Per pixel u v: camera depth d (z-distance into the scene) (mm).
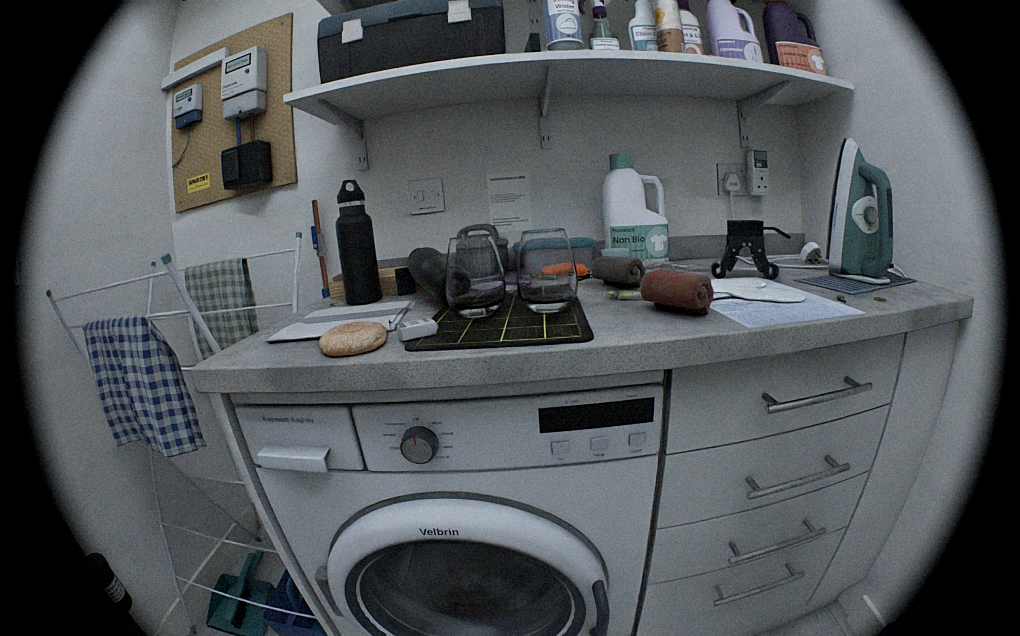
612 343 421
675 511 521
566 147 948
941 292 457
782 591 590
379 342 467
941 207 465
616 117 927
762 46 856
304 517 537
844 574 591
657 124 928
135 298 836
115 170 723
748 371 467
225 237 1005
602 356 422
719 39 723
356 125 892
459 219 994
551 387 472
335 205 986
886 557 557
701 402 477
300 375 433
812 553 563
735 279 651
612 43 750
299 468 476
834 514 538
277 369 431
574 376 428
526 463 496
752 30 716
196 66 836
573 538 513
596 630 480
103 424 660
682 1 723
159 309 936
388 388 434
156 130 870
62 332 555
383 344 484
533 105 923
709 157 944
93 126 599
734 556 507
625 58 650
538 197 979
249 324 893
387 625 567
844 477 517
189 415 599
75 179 573
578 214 988
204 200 963
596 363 424
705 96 882
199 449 1037
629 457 501
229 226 997
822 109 780
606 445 484
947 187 436
